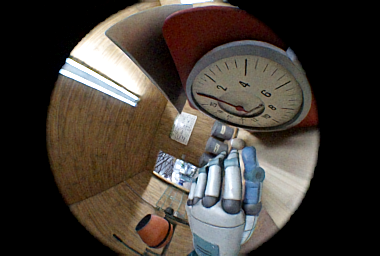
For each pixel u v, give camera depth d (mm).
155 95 1575
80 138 347
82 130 368
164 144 2127
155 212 894
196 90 99
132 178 1556
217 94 87
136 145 1565
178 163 5944
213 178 60
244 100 73
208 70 53
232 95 78
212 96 98
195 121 1921
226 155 97
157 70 73
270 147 81
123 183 1215
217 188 50
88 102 366
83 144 395
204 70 55
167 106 2186
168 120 2142
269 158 75
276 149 64
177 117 2055
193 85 89
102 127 672
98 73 319
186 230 615
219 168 67
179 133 2010
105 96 569
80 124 328
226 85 62
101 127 656
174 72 108
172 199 1434
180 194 1709
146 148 2018
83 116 350
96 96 444
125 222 392
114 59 387
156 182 1880
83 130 383
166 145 2108
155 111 1843
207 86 80
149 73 66
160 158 7563
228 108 117
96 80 332
